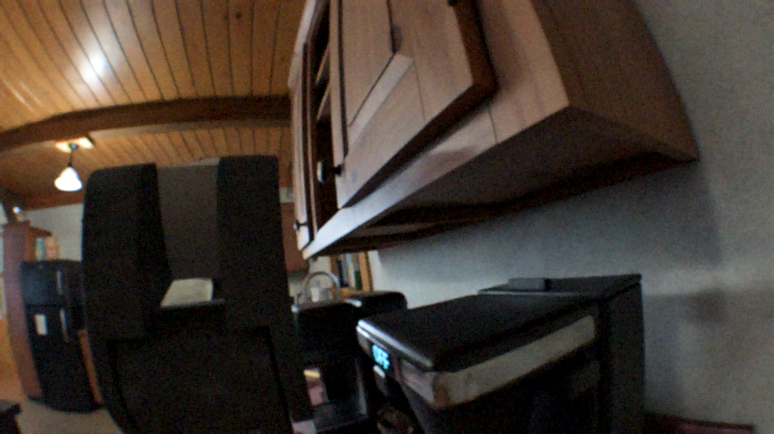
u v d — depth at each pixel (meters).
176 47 1.180
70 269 1.719
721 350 0.256
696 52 0.258
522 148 0.273
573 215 0.471
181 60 1.297
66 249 2.022
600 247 0.430
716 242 0.273
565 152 0.302
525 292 0.316
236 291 0.096
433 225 0.853
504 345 0.177
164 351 0.079
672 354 0.320
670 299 0.329
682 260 0.315
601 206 0.424
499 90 0.170
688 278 0.307
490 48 0.172
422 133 0.224
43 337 1.255
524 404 0.220
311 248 0.911
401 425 0.490
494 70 0.171
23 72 0.507
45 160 1.343
